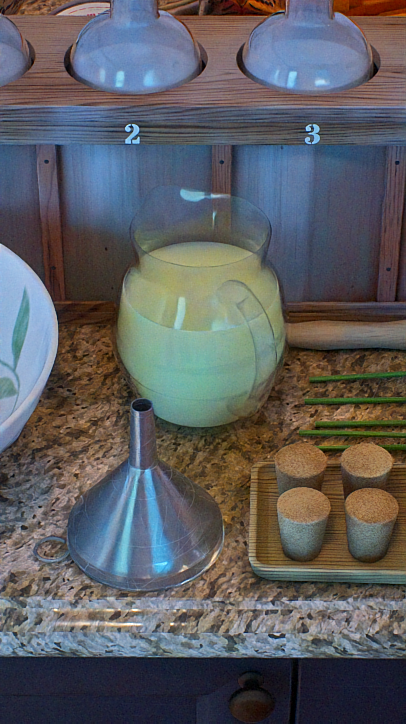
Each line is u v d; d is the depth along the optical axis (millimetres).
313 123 1219
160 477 1101
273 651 1095
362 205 1278
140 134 1226
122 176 1254
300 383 1274
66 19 1317
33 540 1142
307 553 1111
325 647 1093
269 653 1097
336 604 1099
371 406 1253
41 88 1230
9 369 1181
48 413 1247
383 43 1285
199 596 1101
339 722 1190
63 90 1228
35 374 1140
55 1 1778
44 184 1260
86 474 1194
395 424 1232
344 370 1287
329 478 1179
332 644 1092
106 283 1318
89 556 1109
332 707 1181
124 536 1099
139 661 1153
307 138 1226
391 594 1102
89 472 1196
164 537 1099
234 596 1101
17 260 1194
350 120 1216
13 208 1280
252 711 1139
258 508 1149
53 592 1104
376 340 1293
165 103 1213
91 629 1093
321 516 1093
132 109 1212
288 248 1294
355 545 1109
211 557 1120
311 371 1286
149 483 1097
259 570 1102
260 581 1111
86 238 1297
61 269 1307
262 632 1092
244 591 1104
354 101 1215
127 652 1097
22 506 1168
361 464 1133
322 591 1104
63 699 1188
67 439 1224
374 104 1212
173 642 1092
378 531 1094
